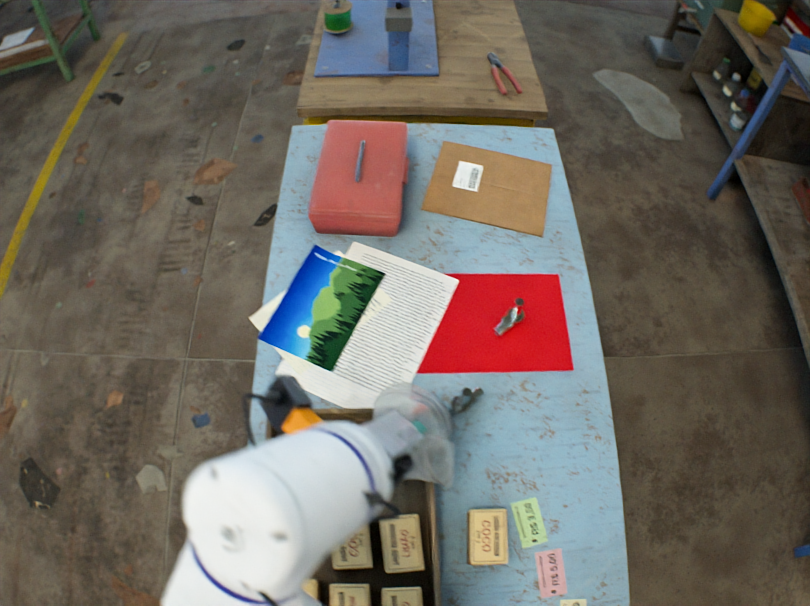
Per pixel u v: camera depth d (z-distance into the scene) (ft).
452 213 3.417
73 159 7.164
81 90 8.084
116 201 6.713
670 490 4.982
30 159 7.214
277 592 1.149
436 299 3.108
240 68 8.166
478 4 4.810
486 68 4.234
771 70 5.856
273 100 7.716
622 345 5.822
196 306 5.936
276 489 1.062
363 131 3.419
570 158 7.237
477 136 3.800
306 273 3.169
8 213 6.635
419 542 2.312
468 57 4.307
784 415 5.367
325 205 3.105
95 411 5.227
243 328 5.813
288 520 1.031
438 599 2.178
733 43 7.161
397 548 2.294
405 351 2.942
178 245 6.350
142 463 4.985
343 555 2.268
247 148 7.189
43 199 6.759
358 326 3.008
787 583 4.329
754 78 7.433
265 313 3.045
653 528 4.785
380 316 3.045
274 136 7.308
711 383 5.591
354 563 2.251
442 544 2.444
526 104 4.012
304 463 1.203
